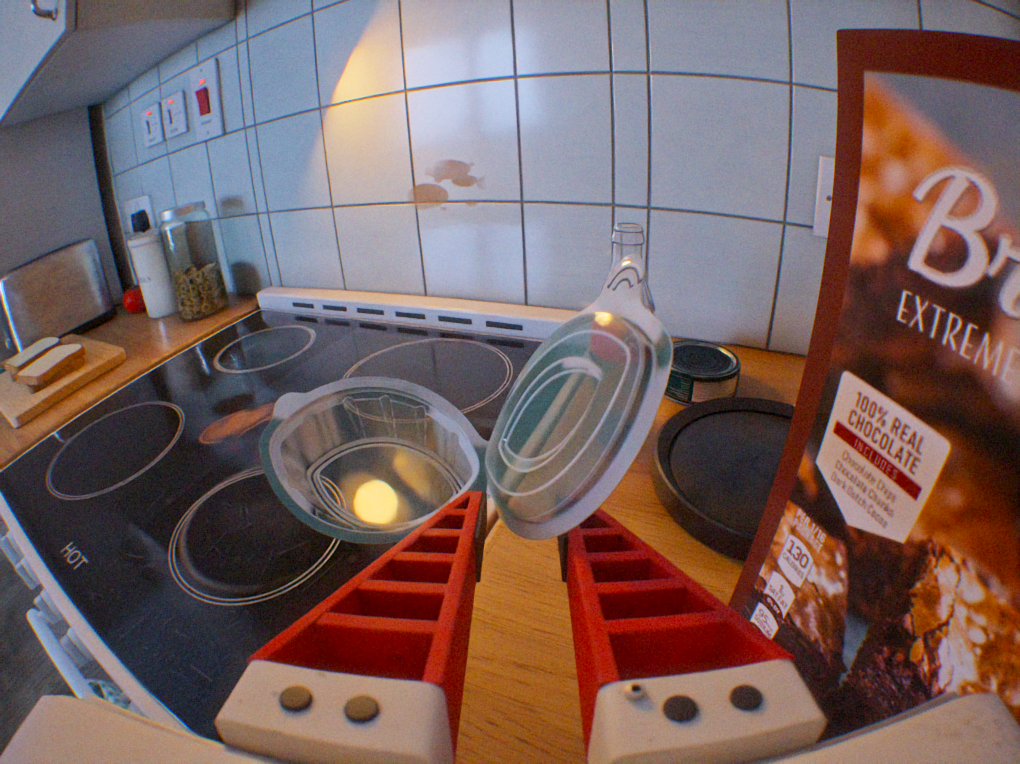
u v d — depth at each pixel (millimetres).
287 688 52
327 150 651
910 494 109
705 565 287
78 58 467
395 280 713
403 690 55
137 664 224
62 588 265
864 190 108
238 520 348
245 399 518
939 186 84
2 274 664
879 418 119
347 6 527
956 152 75
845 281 124
